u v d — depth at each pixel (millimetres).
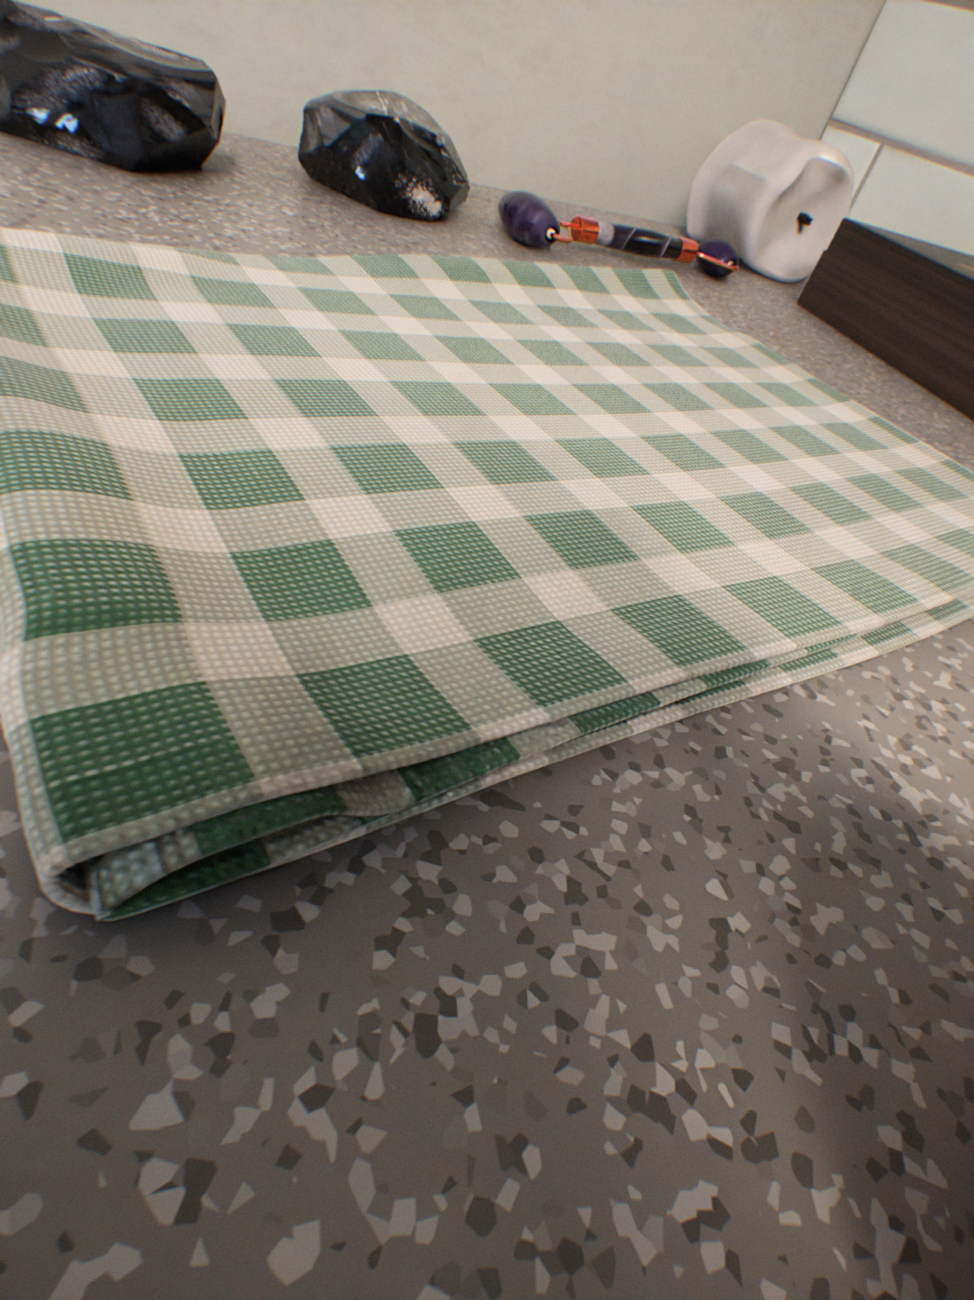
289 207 299
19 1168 61
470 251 323
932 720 145
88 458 118
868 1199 77
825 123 564
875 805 122
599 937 91
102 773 77
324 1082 71
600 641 124
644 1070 80
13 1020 68
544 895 93
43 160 261
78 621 91
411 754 91
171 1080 68
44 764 77
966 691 157
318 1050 73
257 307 197
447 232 338
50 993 71
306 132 328
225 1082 69
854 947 100
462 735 97
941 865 116
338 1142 68
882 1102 85
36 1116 64
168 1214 61
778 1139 79
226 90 381
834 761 128
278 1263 61
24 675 85
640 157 512
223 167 319
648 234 387
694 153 530
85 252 185
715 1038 85
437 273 254
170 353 164
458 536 139
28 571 94
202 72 277
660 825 107
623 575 144
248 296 201
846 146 552
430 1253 64
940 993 98
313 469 143
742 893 102
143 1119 66
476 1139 71
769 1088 82
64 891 72
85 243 188
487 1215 67
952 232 502
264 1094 69
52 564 96
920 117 508
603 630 128
